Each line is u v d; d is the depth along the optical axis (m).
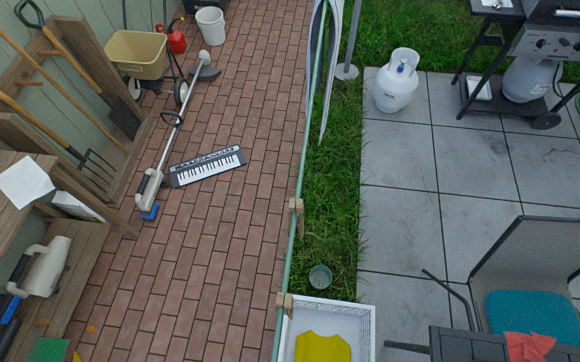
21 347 1.524
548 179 2.194
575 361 1.039
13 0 1.564
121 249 1.983
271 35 2.985
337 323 1.756
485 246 1.966
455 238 1.993
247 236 2.018
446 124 2.440
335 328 1.744
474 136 2.381
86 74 1.928
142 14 2.628
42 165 1.271
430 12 2.991
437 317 1.771
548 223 1.159
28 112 1.600
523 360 1.041
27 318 1.587
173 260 1.945
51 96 1.844
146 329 1.757
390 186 2.180
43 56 1.703
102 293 1.855
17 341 1.537
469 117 2.471
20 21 1.611
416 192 2.156
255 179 2.220
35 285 1.526
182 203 2.135
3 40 1.538
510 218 2.055
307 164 2.189
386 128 2.427
